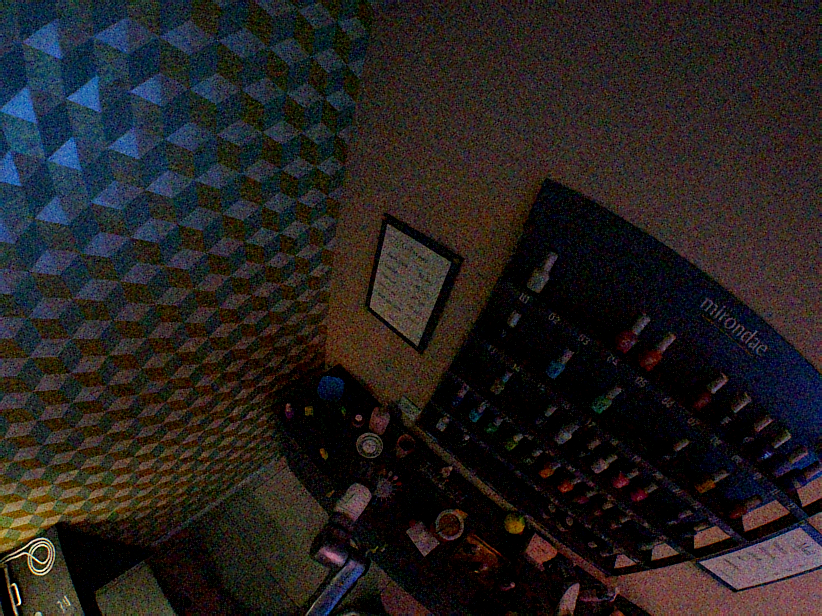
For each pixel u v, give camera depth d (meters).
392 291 0.755
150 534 0.832
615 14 0.241
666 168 0.297
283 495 1.346
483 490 0.867
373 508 0.759
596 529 0.487
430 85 0.478
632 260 0.368
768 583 0.245
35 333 0.296
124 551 0.686
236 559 1.010
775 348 0.241
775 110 0.162
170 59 0.281
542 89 0.363
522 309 0.532
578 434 0.537
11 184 0.186
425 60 0.459
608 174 0.357
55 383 0.357
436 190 0.573
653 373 0.369
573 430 0.495
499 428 0.677
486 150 0.470
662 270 0.340
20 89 0.139
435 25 0.411
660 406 0.399
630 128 0.308
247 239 0.619
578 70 0.316
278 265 0.746
